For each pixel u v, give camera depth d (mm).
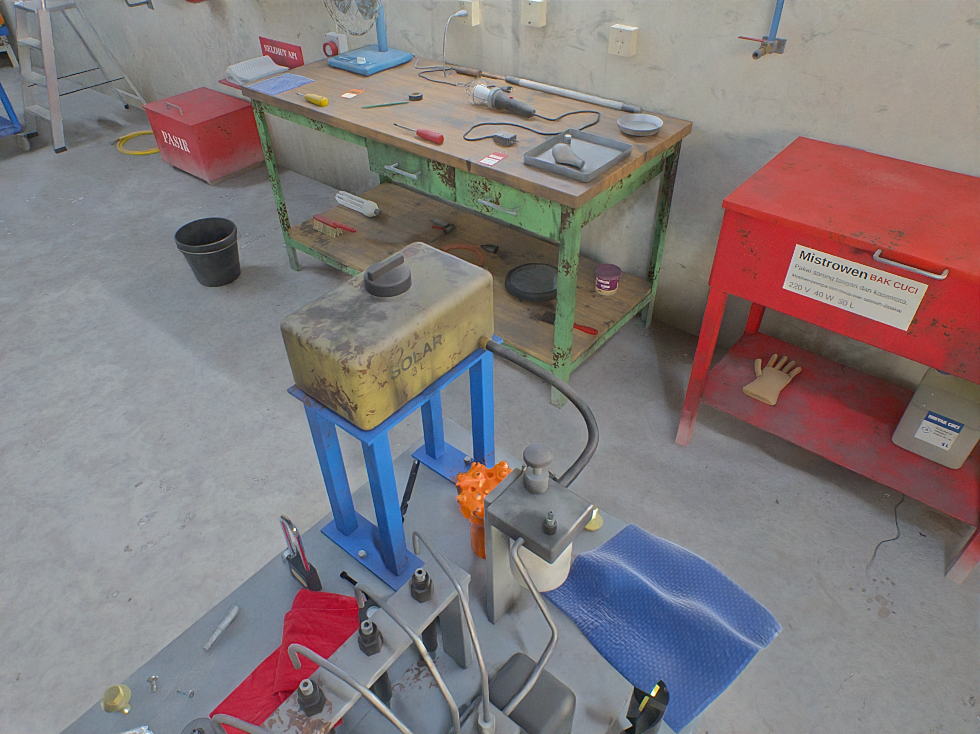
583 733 812
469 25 2660
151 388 2605
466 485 950
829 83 1995
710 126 2291
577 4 2372
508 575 883
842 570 1942
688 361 2660
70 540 2077
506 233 3055
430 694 851
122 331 2888
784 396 2192
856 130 2013
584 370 2632
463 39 2766
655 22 2230
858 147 2033
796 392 2205
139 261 3323
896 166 1874
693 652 886
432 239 3028
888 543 2007
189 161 3922
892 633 1795
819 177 1832
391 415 815
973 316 1511
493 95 2381
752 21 2042
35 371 2697
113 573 1985
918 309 1579
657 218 2559
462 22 2675
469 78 2694
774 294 1796
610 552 1006
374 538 1034
